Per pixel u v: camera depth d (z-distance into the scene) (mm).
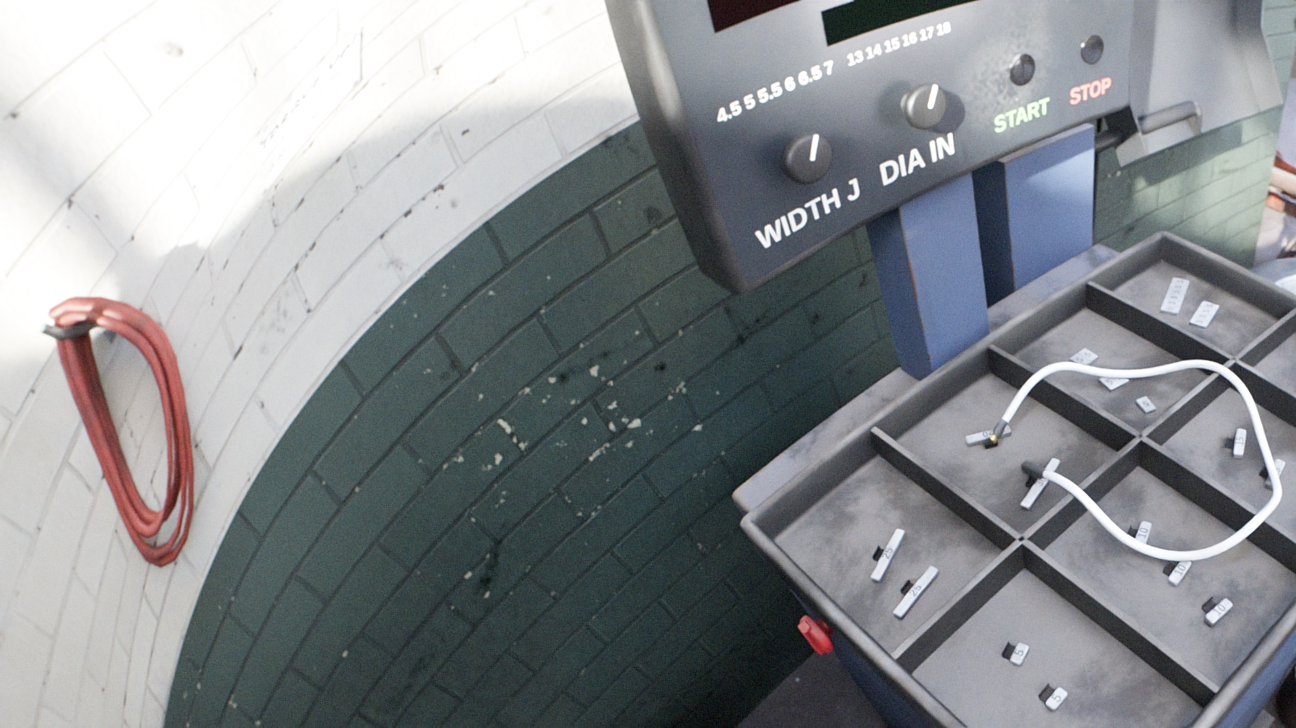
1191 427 615
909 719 782
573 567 842
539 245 529
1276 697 1444
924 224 494
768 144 322
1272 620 527
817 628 624
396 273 389
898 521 565
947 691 498
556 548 799
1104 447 602
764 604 1251
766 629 1299
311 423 378
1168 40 704
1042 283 733
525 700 883
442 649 703
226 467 260
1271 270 1571
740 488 599
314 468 409
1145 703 496
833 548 553
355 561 520
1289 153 2616
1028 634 519
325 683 535
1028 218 664
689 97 261
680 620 1090
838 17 285
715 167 307
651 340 739
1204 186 1456
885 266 538
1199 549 555
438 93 279
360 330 385
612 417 760
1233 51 779
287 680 468
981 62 384
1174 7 666
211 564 278
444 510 613
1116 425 571
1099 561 548
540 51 353
